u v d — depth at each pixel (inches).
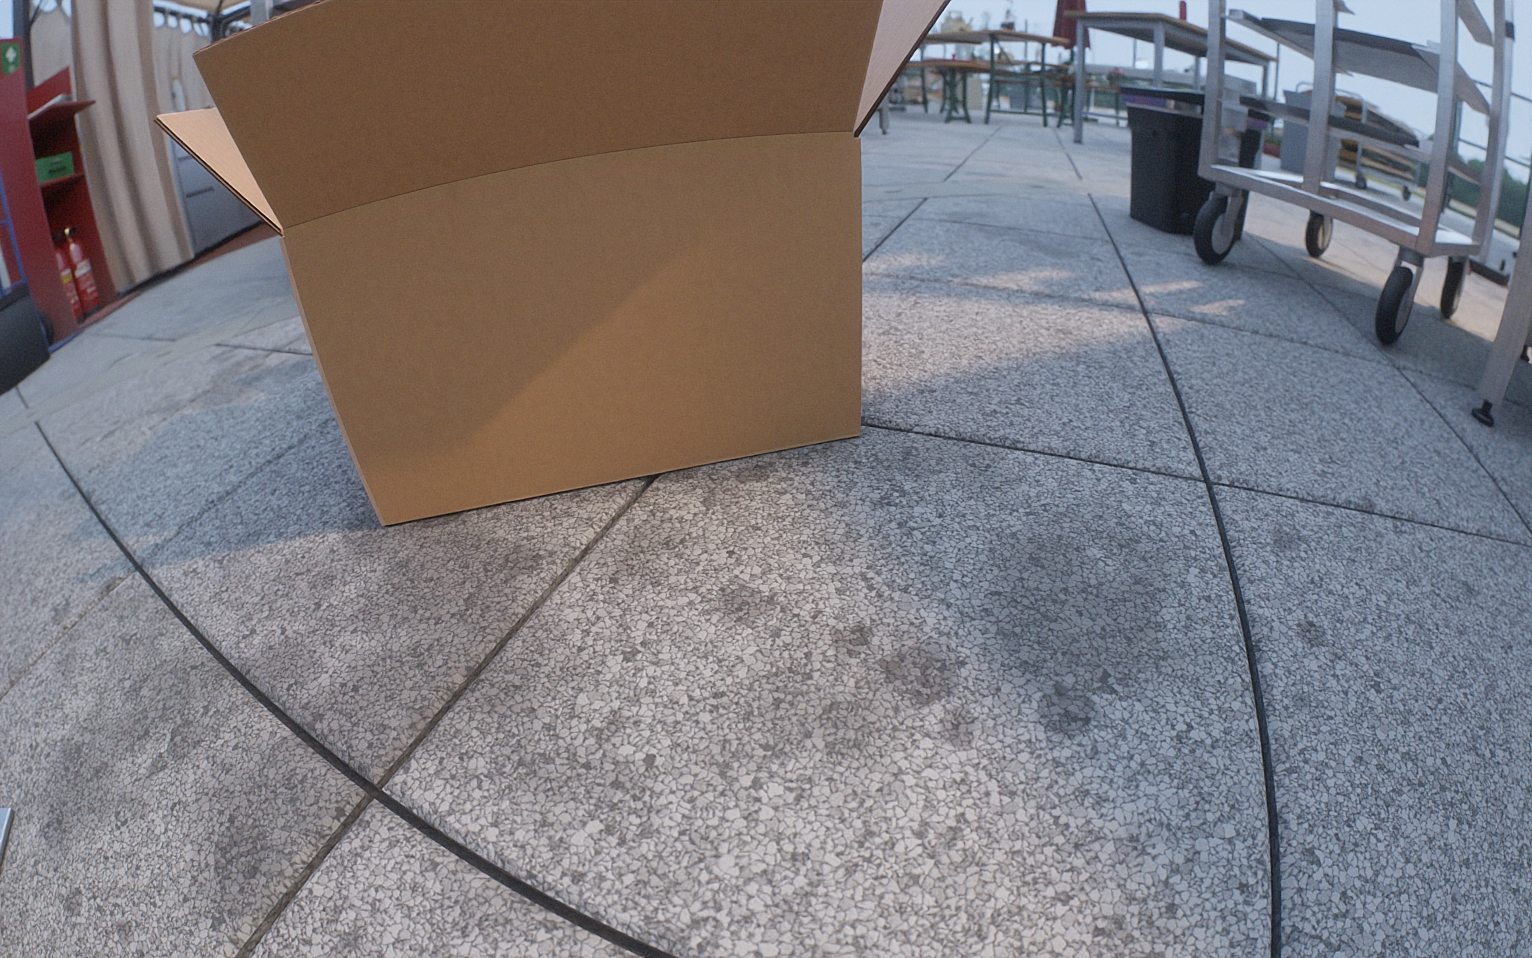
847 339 17.26
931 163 76.40
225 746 9.72
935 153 87.76
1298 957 5.52
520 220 13.34
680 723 11.02
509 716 11.12
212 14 125.76
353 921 7.19
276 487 18.54
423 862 8.36
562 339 15.13
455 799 9.49
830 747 10.45
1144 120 42.04
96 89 57.65
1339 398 20.18
